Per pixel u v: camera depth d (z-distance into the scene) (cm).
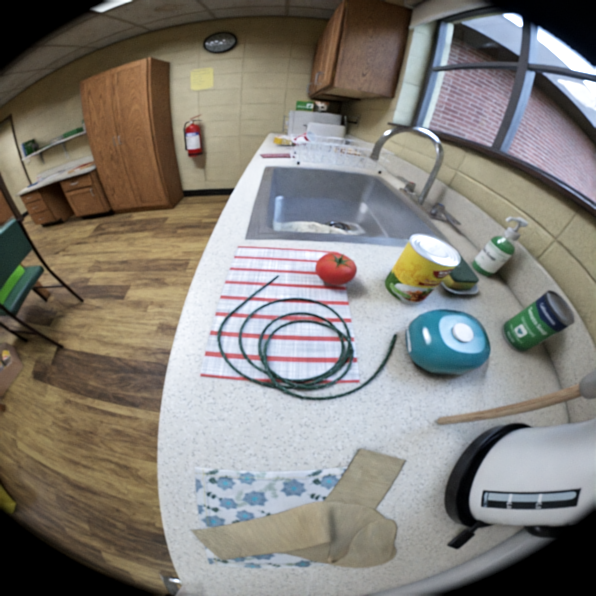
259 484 14.2
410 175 74.3
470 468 13.2
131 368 93.7
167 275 142.1
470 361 20.4
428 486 13.5
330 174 79.3
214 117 154.5
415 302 32.0
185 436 17.1
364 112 107.8
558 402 7.2
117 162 146.6
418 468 15.5
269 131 175.3
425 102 64.4
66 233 174.9
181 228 183.7
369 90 68.2
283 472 15.5
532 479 5.6
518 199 33.5
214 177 216.9
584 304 20.2
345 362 24.9
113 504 35.6
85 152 149.2
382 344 27.2
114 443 62.9
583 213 18.2
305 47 90.6
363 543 7.8
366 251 40.8
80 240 165.9
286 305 30.2
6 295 60.6
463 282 33.5
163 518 8.8
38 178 142.7
